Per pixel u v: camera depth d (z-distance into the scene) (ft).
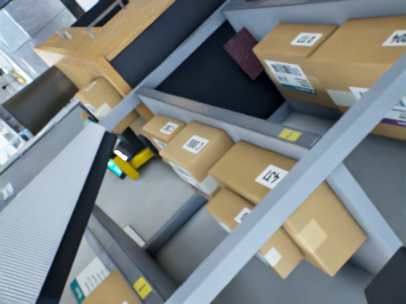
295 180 2.716
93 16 9.227
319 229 3.110
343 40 3.873
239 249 2.639
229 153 3.694
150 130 5.124
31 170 11.157
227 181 3.452
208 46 5.915
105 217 4.643
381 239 3.172
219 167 3.640
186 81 5.888
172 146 4.263
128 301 3.083
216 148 3.893
